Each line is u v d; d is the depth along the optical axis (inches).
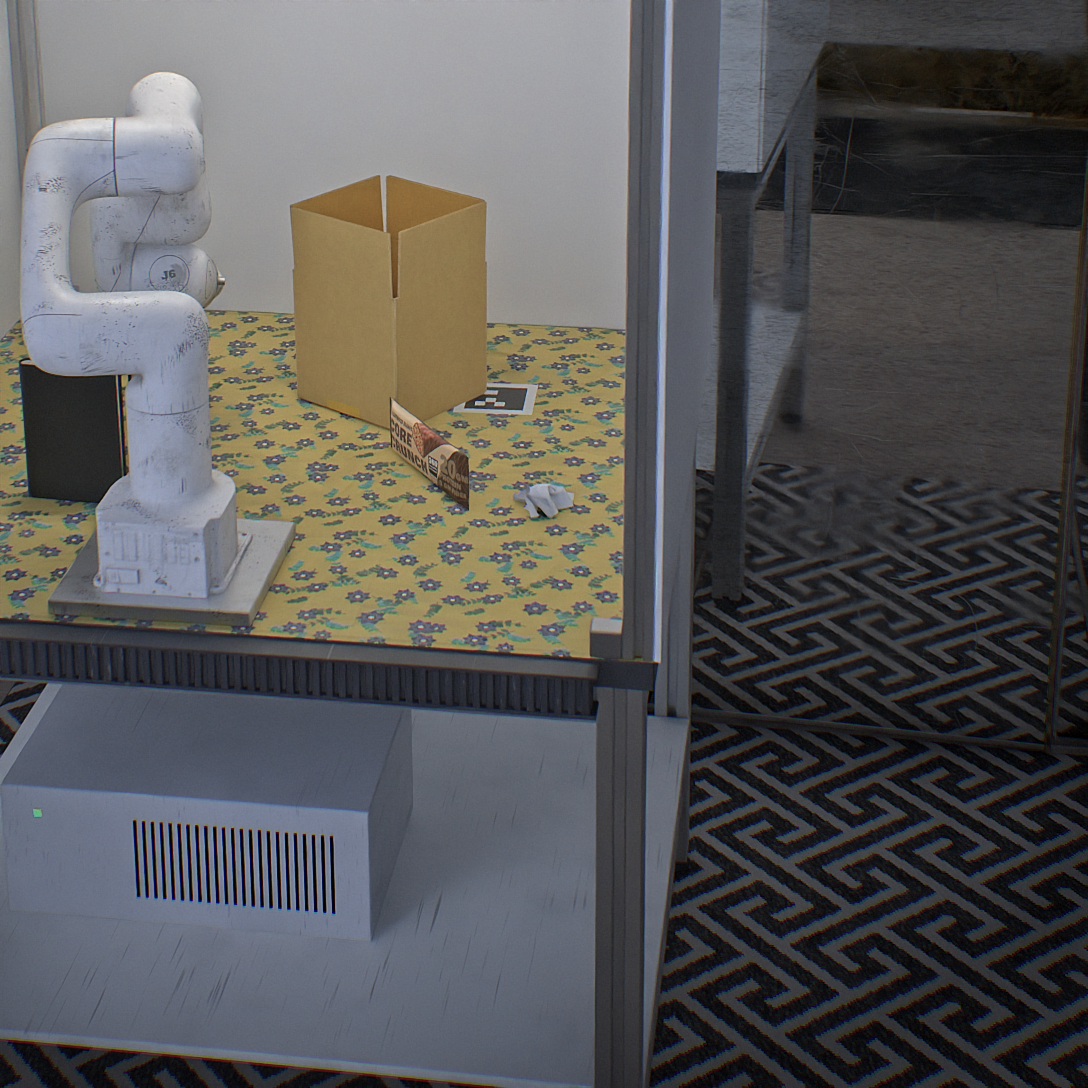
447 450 101.40
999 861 127.79
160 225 100.97
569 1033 100.67
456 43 116.89
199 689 90.82
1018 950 120.67
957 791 134.07
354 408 109.89
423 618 92.07
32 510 101.57
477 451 106.53
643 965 94.82
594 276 119.53
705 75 102.94
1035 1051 113.54
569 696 88.35
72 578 94.24
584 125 117.13
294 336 119.94
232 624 91.66
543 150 117.88
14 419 110.68
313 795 105.94
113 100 120.80
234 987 103.82
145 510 93.04
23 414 101.69
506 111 117.56
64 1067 113.17
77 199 95.11
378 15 117.09
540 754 120.94
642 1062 96.20
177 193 96.30
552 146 117.74
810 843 129.41
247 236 121.94
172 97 97.12
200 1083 111.94
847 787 134.50
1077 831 130.40
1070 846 129.09
